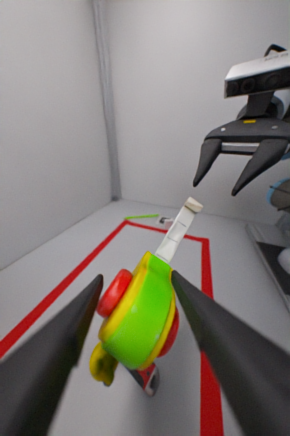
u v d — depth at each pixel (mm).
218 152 196
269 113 177
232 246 439
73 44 390
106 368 95
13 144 312
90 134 516
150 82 482
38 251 399
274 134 157
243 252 416
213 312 63
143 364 80
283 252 340
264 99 167
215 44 387
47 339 50
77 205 528
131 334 77
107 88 516
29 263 359
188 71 434
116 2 417
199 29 384
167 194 673
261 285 318
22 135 324
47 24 325
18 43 286
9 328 234
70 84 406
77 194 517
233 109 438
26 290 294
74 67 407
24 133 326
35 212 387
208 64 410
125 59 477
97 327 239
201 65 417
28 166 348
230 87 173
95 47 459
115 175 697
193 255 399
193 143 526
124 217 576
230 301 284
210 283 319
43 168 383
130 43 451
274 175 482
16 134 313
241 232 511
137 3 403
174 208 689
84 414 162
